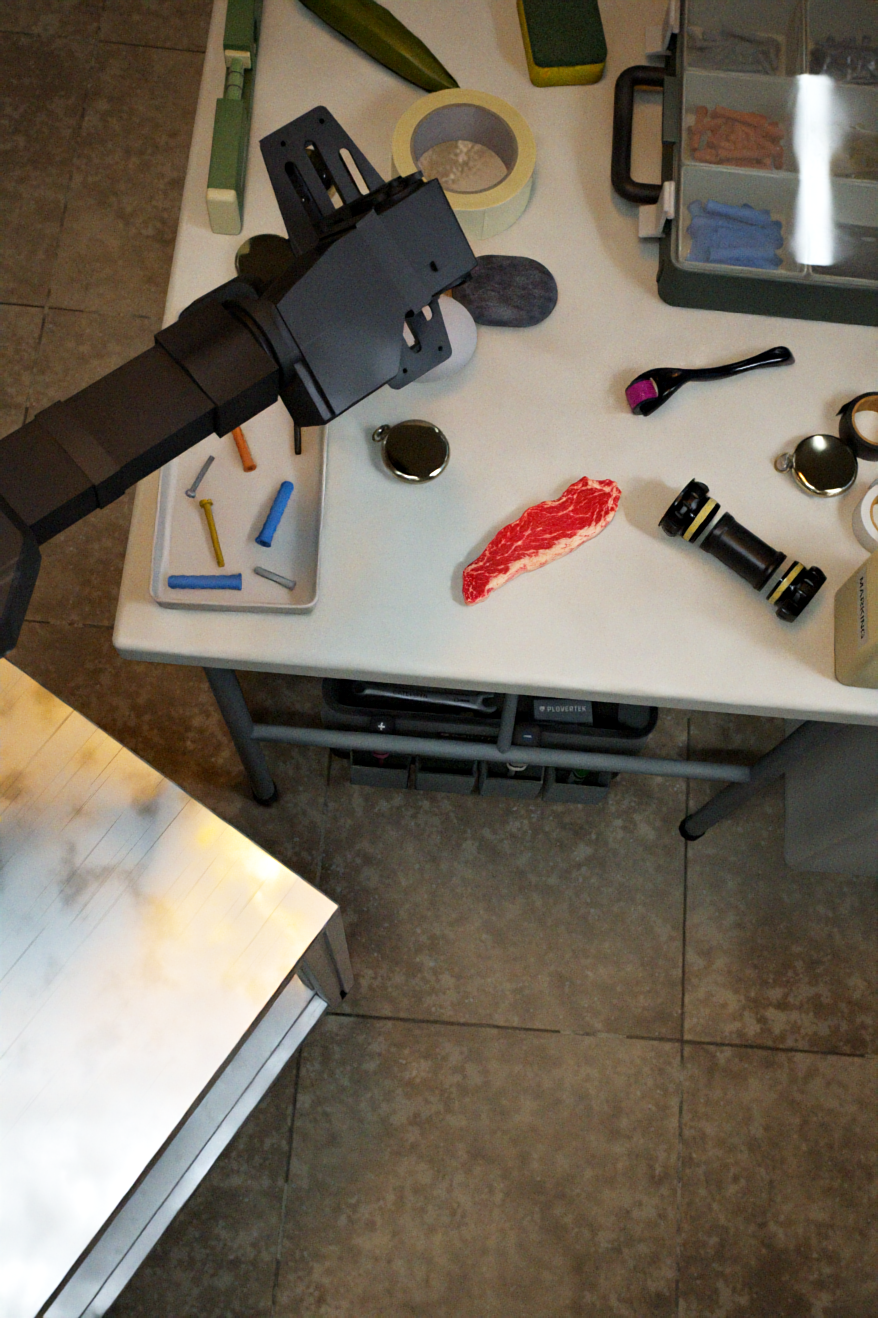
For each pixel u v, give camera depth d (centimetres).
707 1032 154.7
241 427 94.3
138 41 191.1
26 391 173.7
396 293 59.9
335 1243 145.7
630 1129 151.1
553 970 155.8
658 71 101.9
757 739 165.7
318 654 90.1
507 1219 147.4
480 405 96.4
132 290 179.0
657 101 105.3
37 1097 80.4
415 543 92.9
